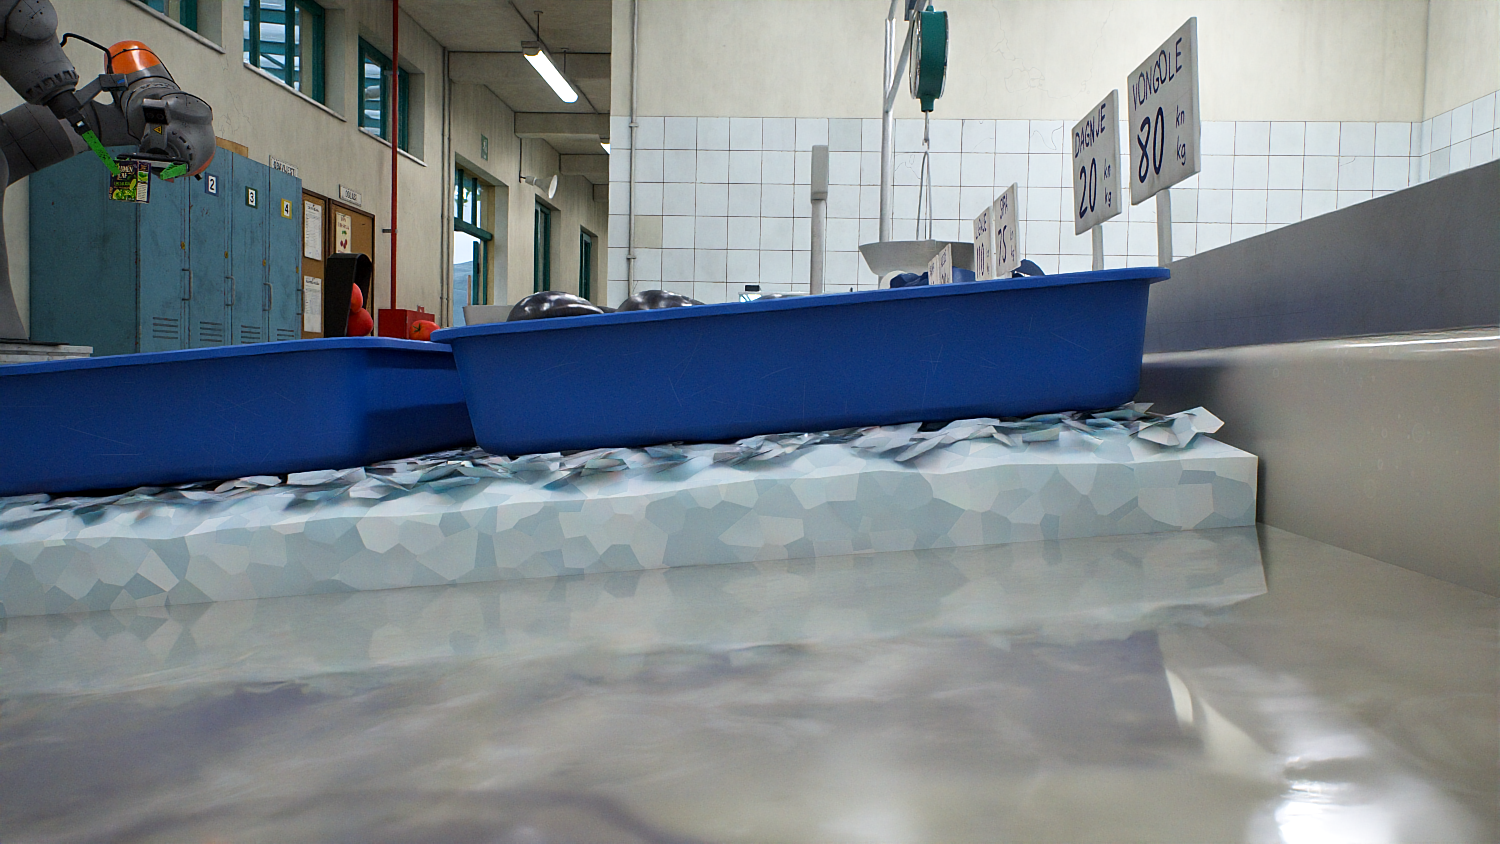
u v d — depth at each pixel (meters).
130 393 0.434
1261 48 5.099
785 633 0.274
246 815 0.178
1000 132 5.168
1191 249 5.141
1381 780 0.155
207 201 4.456
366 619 0.339
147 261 4.063
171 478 0.441
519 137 10.690
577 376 0.426
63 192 4.022
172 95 2.347
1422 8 5.057
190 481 0.444
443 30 8.069
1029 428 0.409
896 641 0.256
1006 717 0.195
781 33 5.211
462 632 0.307
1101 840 0.143
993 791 0.162
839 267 5.229
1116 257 5.160
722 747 0.192
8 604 0.403
